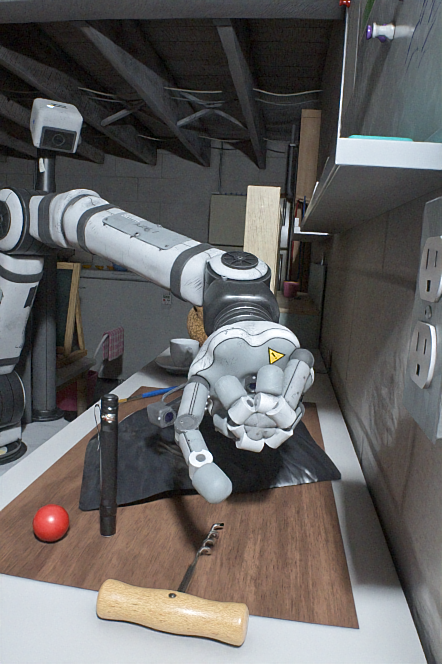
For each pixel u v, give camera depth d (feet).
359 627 1.035
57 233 2.145
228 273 1.609
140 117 11.056
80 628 0.985
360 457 1.999
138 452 1.661
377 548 1.342
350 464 1.908
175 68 7.909
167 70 7.913
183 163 12.900
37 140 3.055
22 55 6.193
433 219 0.713
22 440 3.146
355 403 2.245
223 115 8.855
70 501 1.487
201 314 3.891
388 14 1.795
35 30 6.448
